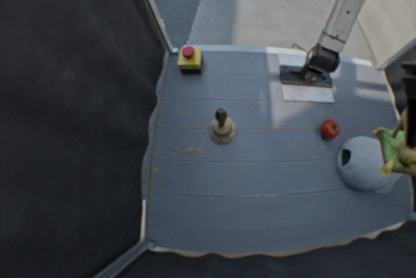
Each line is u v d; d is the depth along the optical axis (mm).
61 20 141
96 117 229
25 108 112
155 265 263
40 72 125
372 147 347
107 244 221
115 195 274
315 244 342
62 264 123
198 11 1851
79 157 198
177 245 340
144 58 393
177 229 354
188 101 471
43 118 137
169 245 339
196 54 464
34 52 115
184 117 454
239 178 403
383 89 509
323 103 479
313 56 367
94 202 213
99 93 240
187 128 444
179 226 357
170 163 411
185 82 493
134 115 366
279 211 375
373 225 350
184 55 434
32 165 119
